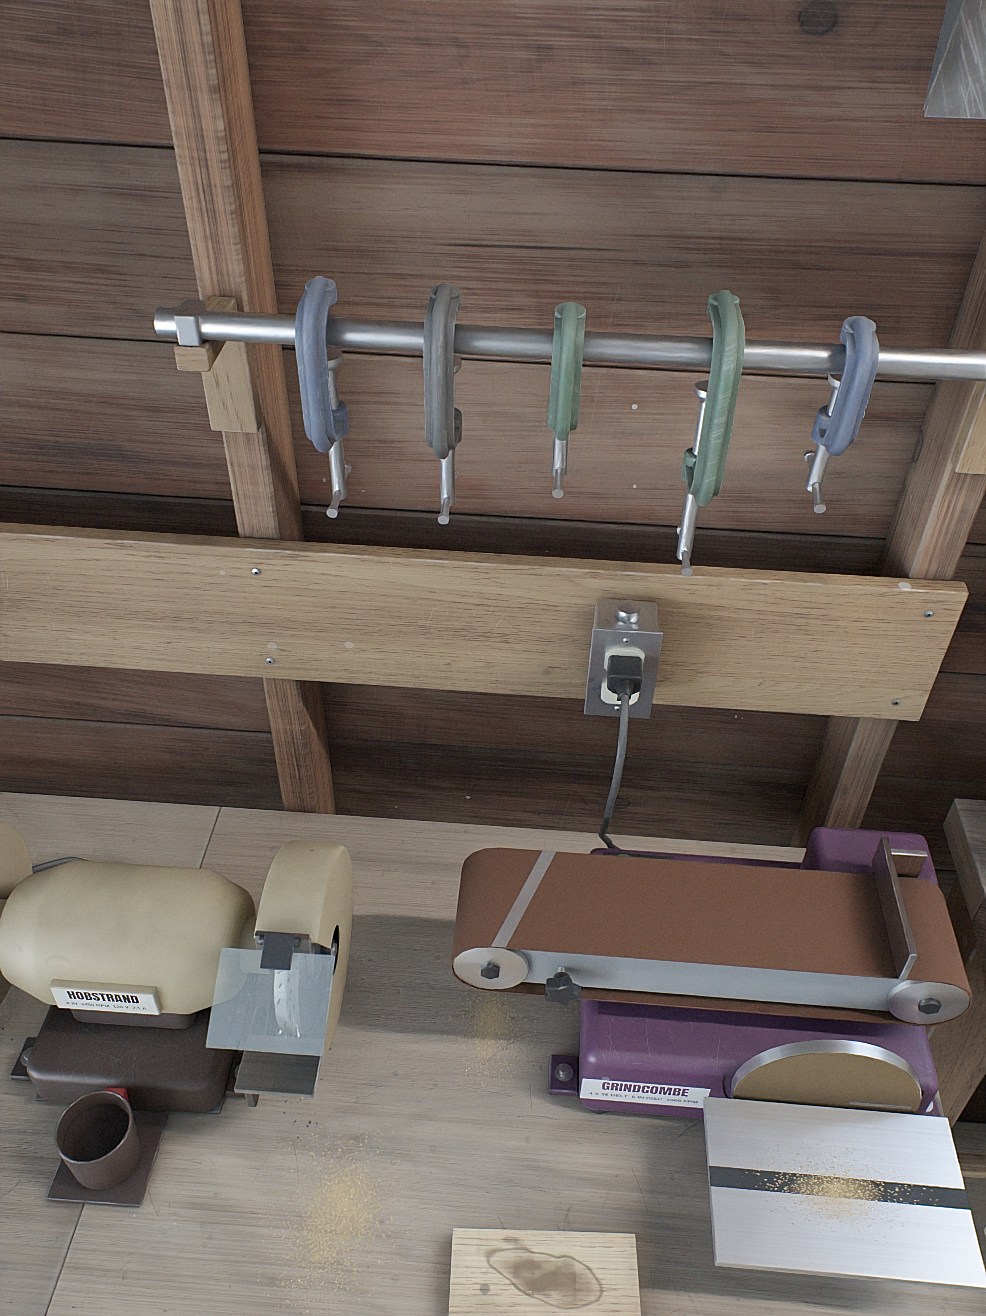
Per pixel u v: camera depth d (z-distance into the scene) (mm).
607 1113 1009
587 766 1316
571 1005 1089
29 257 947
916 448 998
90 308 973
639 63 815
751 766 1300
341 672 1094
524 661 1067
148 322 978
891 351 770
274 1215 937
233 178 813
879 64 805
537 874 954
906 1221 858
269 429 957
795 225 884
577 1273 891
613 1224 938
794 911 932
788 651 1035
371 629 1054
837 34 794
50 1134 984
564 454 860
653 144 851
